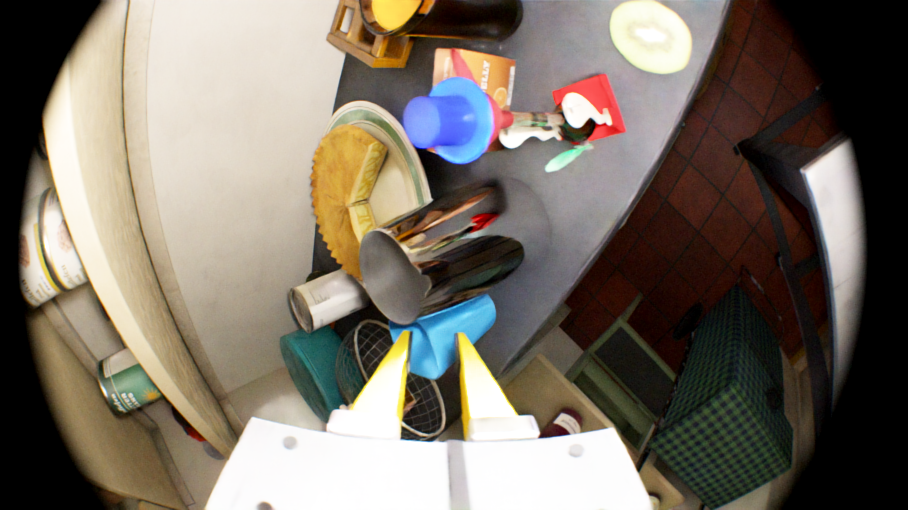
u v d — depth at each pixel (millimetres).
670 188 901
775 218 517
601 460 94
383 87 398
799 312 367
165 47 229
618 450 97
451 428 941
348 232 466
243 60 331
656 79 193
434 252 232
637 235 1033
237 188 463
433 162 380
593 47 218
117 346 398
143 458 401
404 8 197
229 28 282
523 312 355
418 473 93
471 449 104
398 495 84
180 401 252
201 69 293
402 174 408
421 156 390
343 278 548
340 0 338
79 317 293
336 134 422
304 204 593
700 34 149
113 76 147
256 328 713
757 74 528
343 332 700
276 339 798
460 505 75
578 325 1301
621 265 1106
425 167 391
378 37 315
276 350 829
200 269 495
